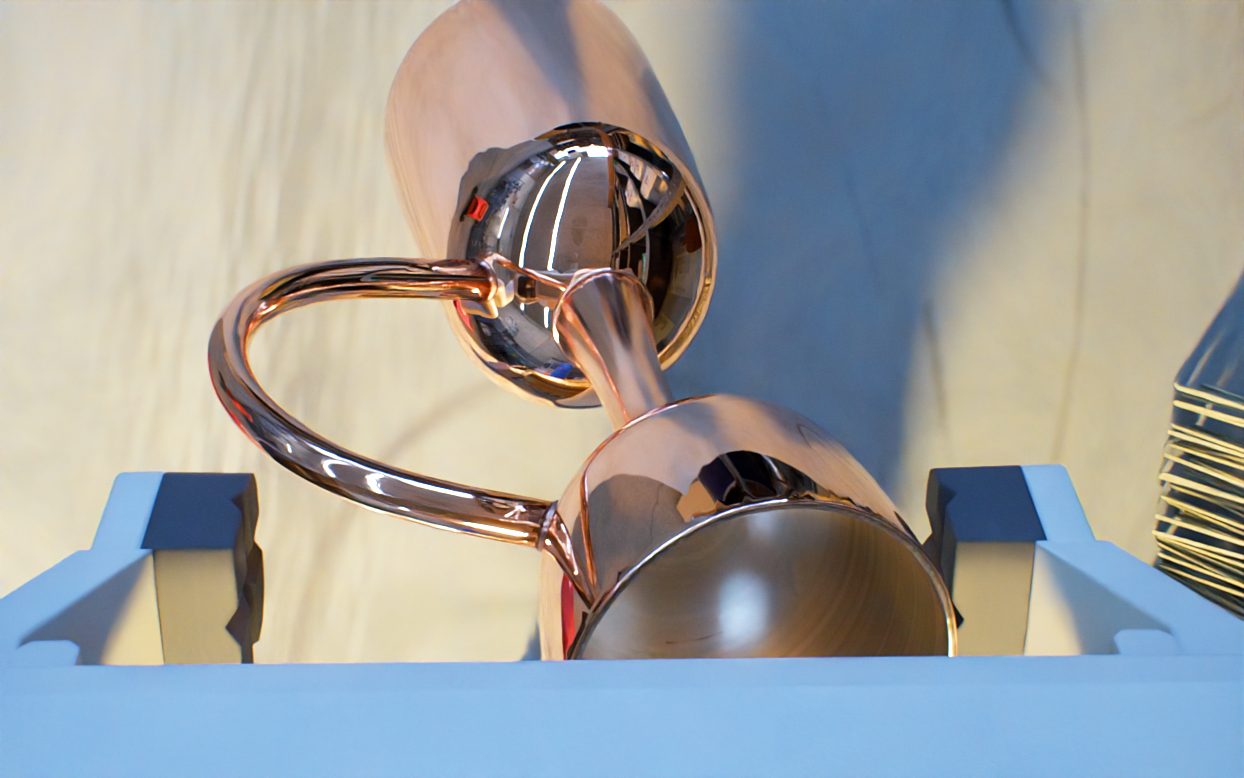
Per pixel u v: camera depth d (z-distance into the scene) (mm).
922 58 386
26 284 340
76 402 347
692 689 175
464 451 372
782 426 212
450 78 290
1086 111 400
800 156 382
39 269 340
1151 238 411
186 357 352
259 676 178
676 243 270
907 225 392
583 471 217
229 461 358
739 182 379
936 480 225
